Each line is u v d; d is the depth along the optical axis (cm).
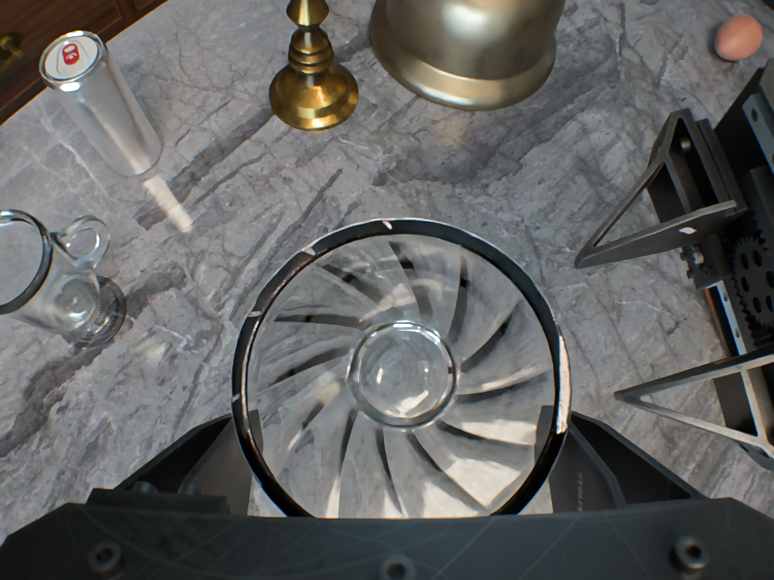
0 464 37.8
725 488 42.5
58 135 47.7
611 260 16.9
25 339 41.3
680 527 6.0
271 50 52.8
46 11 50.2
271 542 6.1
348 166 49.1
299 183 48.1
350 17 55.2
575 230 49.2
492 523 6.3
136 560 5.8
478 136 51.5
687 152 15.6
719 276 16.5
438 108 52.2
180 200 46.6
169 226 45.7
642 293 47.8
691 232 15.4
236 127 49.5
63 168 46.6
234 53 52.3
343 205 47.8
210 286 44.3
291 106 48.5
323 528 6.3
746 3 64.3
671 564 5.5
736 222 16.4
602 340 45.9
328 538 6.2
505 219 48.8
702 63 58.7
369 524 6.3
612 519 6.2
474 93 50.3
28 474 37.9
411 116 51.6
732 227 16.7
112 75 35.7
